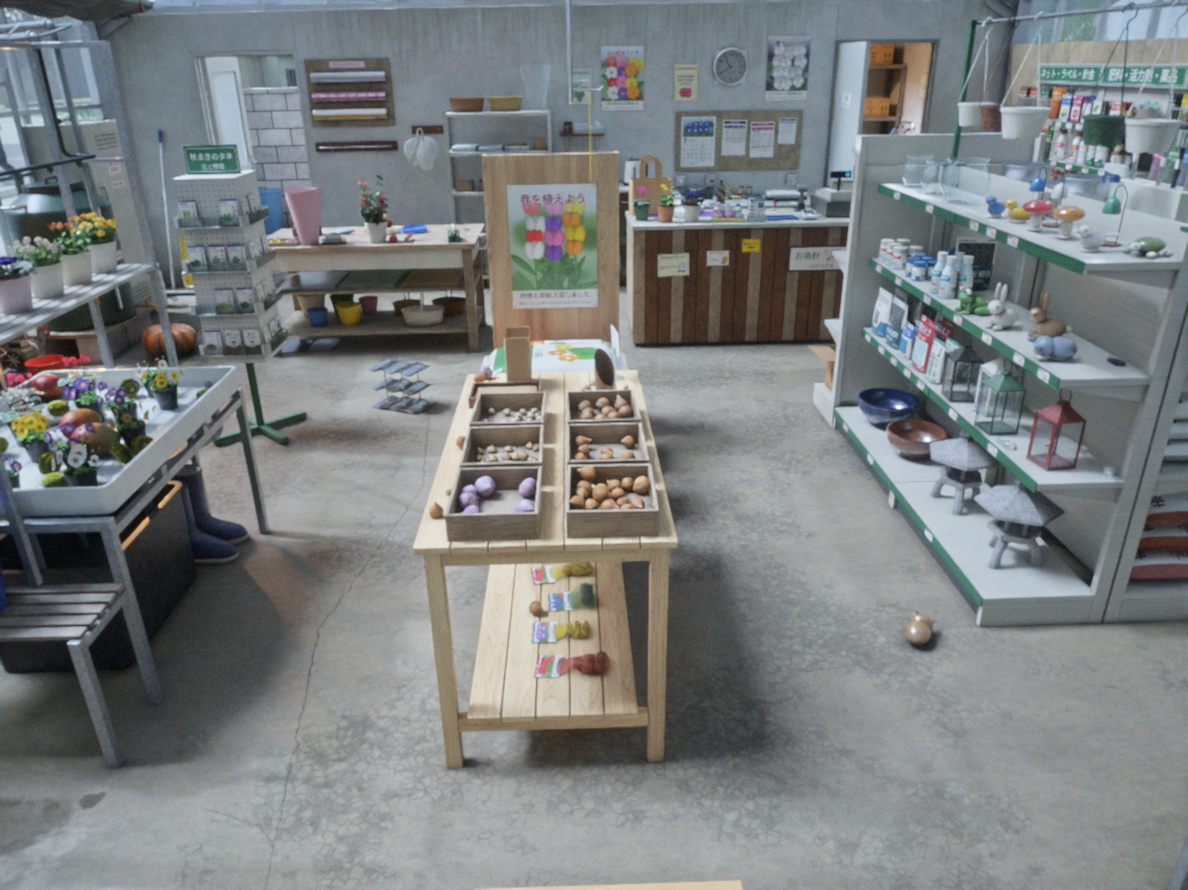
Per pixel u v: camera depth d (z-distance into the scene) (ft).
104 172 20.623
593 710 7.699
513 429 8.587
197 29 23.310
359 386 17.598
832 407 15.114
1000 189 12.110
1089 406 10.144
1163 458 9.266
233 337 14.216
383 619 10.135
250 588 10.781
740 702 8.718
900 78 32.626
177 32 23.323
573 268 13.705
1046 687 8.833
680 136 24.736
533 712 7.687
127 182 21.704
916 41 23.893
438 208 25.430
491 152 23.615
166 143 24.480
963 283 11.444
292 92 33.167
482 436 8.605
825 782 7.724
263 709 8.729
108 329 19.242
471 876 6.882
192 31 23.327
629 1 23.431
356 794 7.683
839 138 23.972
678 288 19.133
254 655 9.542
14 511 7.837
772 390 16.989
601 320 14.079
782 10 23.509
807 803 7.508
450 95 24.175
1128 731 8.226
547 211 13.332
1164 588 9.751
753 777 7.796
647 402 16.498
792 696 8.787
